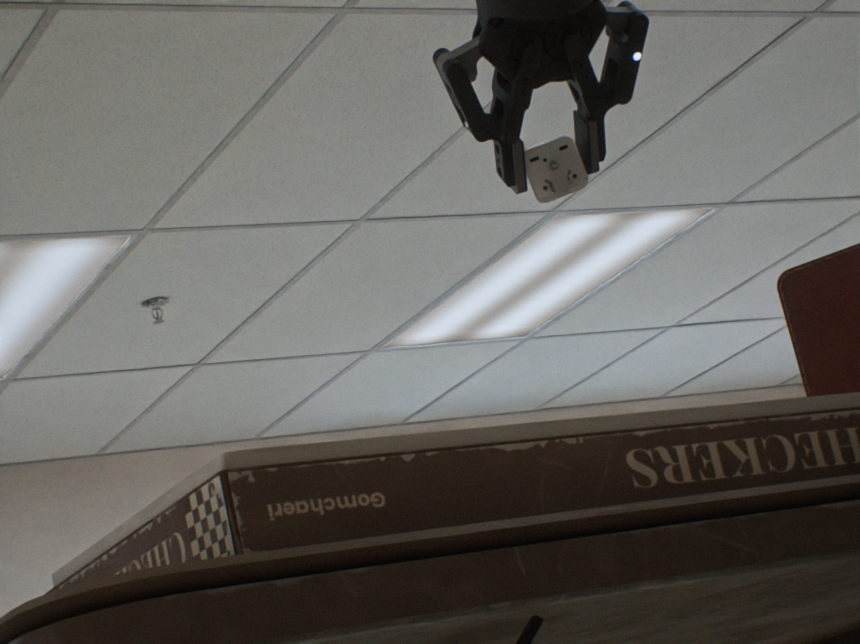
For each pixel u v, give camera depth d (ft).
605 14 4.183
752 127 18.141
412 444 2.687
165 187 16.369
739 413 2.969
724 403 28.734
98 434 23.358
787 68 16.915
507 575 2.560
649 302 23.127
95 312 19.072
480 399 25.908
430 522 2.646
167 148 15.583
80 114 14.613
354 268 19.506
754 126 18.127
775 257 22.503
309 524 2.562
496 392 25.730
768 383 28.891
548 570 2.589
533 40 4.139
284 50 14.342
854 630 4.947
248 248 18.274
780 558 2.757
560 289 21.851
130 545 2.778
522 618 3.308
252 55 14.303
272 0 13.537
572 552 2.614
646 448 2.853
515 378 25.232
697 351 26.045
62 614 2.361
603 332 23.987
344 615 2.442
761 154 18.931
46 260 17.427
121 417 22.866
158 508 2.722
